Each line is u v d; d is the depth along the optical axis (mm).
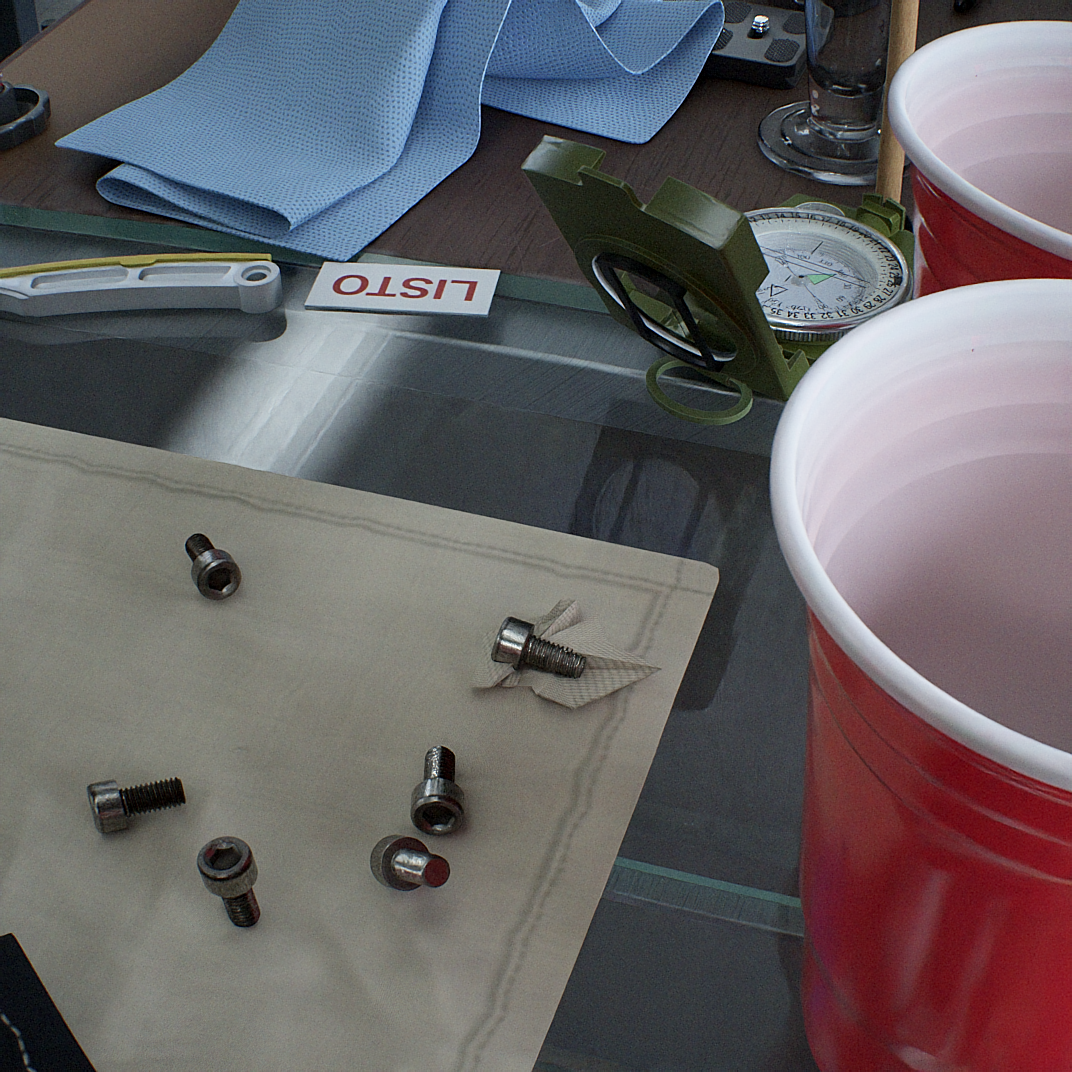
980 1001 196
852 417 208
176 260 434
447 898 284
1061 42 286
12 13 1610
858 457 213
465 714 318
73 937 278
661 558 350
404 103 480
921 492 227
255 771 308
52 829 297
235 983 271
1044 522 236
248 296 423
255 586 347
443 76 489
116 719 318
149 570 351
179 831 297
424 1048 261
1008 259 238
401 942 277
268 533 360
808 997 247
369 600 343
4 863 290
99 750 312
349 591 345
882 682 162
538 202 467
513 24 499
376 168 477
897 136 250
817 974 237
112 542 359
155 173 472
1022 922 180
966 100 285
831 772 198
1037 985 188
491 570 349
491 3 478
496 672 320
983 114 289
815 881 219
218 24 580
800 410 194
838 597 169
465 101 485
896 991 207
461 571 349
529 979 271
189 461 380
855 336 205
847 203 464
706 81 527
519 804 300
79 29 587
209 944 277
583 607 340
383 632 335
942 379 218
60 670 329
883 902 197
